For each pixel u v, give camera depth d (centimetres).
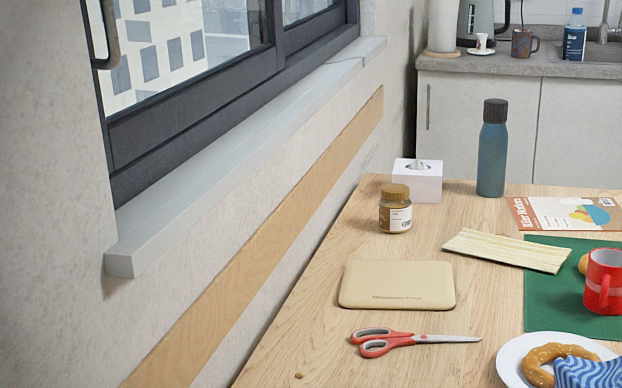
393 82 240.8
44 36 61.9
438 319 121.9
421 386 104.6
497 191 175.0
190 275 93.1
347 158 174.6
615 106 253.7
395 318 121.8
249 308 116.1
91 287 71.2
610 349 111.4
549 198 175.2
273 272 126.9
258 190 116.0
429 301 125.2
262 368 107.8
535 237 153.8
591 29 299.4
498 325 120.7
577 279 136.4
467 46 279.7
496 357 108.5
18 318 61.2
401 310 124.4
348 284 130.1
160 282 85.2
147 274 81.9
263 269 118.3
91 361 72.4
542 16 301.1
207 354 98.2
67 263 67.1
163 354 85.3
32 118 61.0
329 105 157.5
